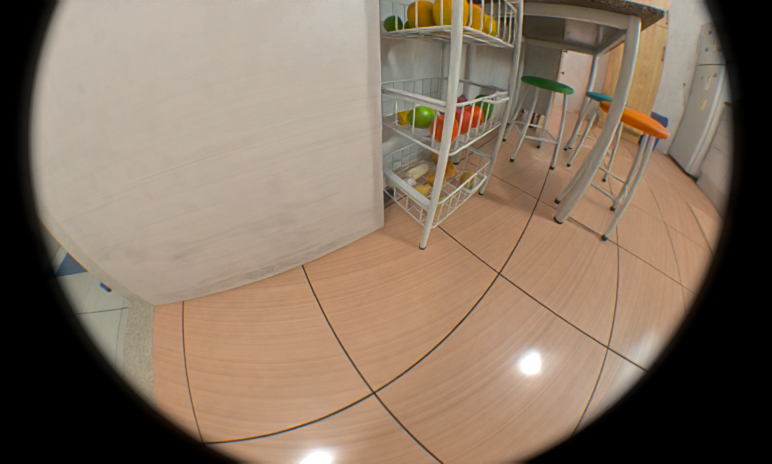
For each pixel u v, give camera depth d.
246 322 0.237
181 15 0.117
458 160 0.845
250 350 0.179
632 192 0.242
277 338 0.225
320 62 0.263
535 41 0.934
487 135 1.146
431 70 0.650
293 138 0.286
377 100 0.353
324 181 0.355
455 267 0.406
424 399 0.124
